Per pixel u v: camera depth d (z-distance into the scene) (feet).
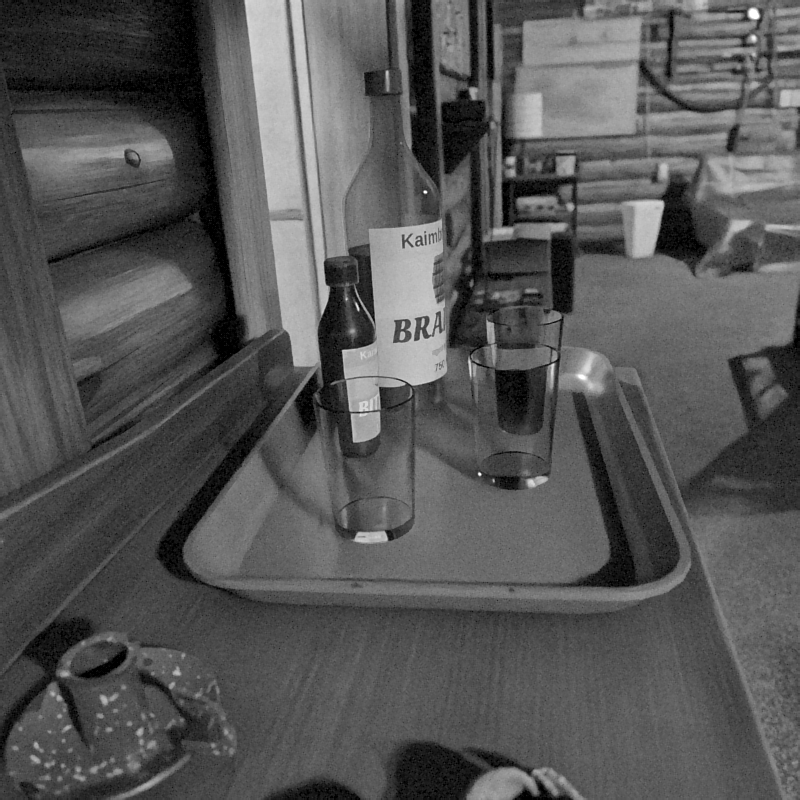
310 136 5.529
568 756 0.955
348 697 1.080
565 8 18.203
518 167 18.909
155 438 1.625
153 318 2.162
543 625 1.206
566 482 1.656
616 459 1.714
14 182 1.294
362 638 1.203
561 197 19.950
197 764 0.978
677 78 18.345
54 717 1.047
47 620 1.266
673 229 19.775
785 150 18.517
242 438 2.015
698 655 1.115
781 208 16.359
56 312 1.412
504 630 1.200
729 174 17.550
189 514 1.630
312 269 5.936
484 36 11.639
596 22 18.170
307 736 1.014
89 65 1.924
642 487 1.500
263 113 5.960
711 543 6.286
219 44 2.295
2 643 1.156
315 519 1.568
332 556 1.430
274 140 6.026
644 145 19.092
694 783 0.902
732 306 13.486
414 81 6.508
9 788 0.954
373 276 1.924
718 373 10.206
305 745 0.999
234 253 2.513
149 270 2.214
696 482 7.316
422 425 2.014
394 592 1.181
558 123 19.214
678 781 0.907
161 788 0.944
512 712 1.033
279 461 1.793
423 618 1.242
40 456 1.365
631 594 1.127
